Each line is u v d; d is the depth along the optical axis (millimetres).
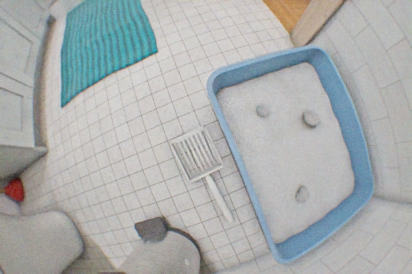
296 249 323
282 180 401
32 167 442
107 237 422
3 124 225
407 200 189
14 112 284
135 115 472
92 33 510
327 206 395
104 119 470
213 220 438
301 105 429
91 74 483
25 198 419
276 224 386
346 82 367
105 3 536
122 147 460
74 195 437
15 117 288
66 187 439
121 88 483
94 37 506
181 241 372
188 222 436
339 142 419
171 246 330
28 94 362
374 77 258
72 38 511
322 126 422
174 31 511
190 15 521
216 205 443
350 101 352
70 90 476
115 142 462
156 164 456
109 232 425
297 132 410
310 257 304
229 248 426
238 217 439
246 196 447
